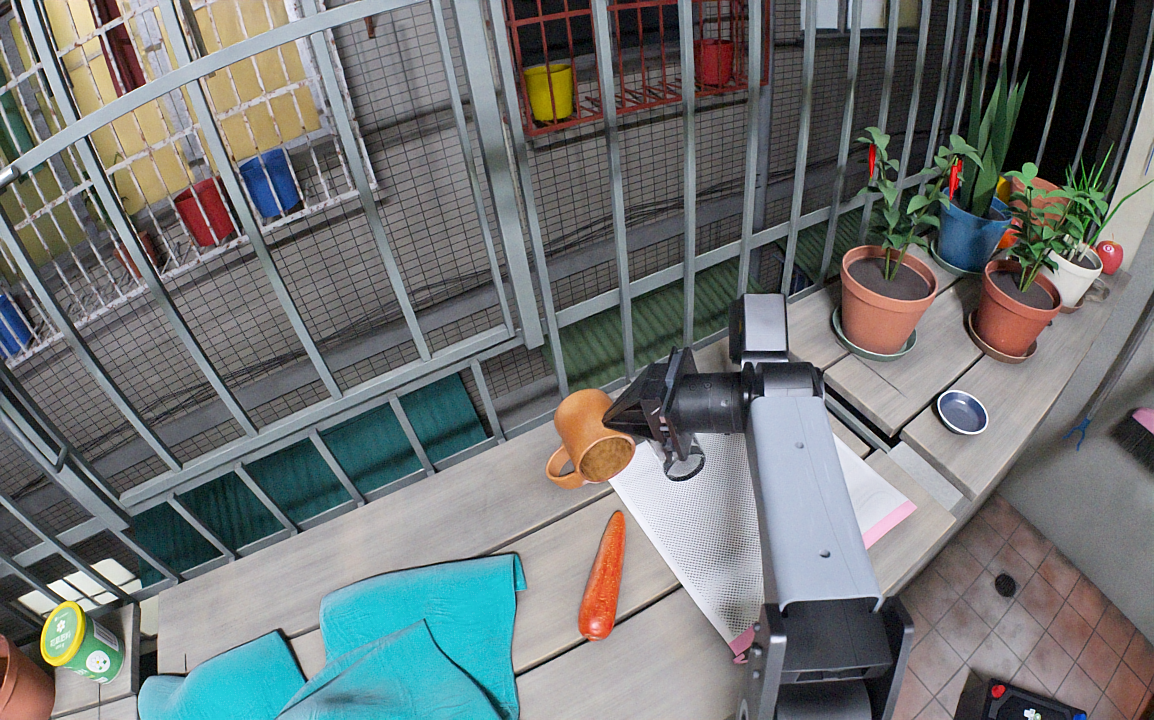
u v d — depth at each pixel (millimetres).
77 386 2051
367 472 2865
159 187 1933
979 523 1406
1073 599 1103
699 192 3485
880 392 694
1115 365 954
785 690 239
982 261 842
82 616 419
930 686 1072
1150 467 857
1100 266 686
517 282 607
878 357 728
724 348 808
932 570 1332
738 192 3484
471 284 3050
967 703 956
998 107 681
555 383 3705
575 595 536
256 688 437
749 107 634
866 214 896
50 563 2381
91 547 2534
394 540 610
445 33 412
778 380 385
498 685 461
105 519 476
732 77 3054
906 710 1043
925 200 572
